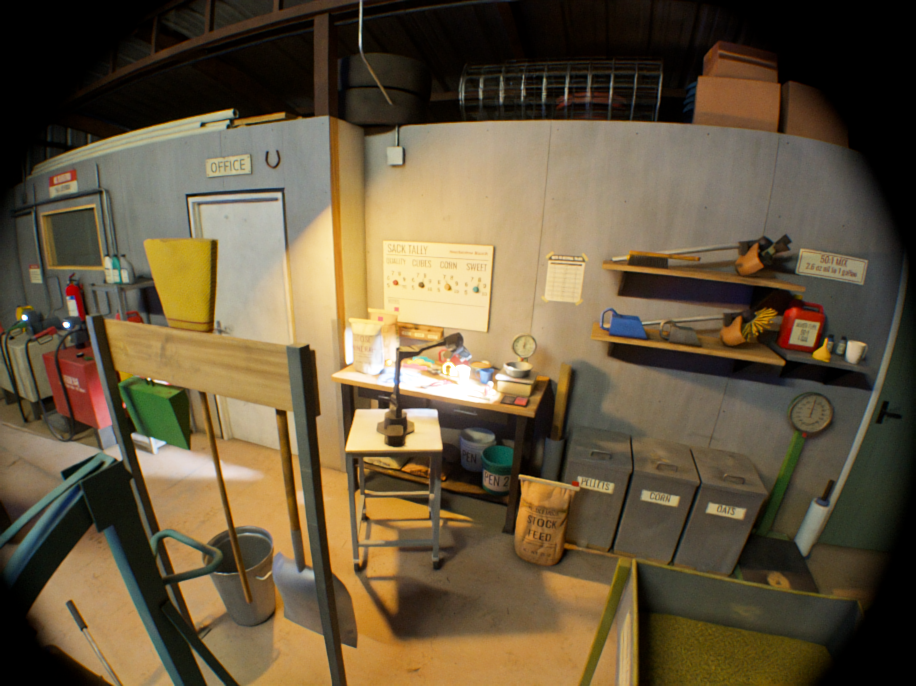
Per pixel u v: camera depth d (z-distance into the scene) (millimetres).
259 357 1062
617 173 2242
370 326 2613
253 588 1808
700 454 2393
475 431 3020
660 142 2110
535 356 2771
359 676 1722
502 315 2756
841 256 1951
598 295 2504
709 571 2290
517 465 2453
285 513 2735
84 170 3185
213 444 1344
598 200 2326
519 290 2662
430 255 2772
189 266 1098
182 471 3115
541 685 1705
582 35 2795
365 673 1737
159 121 4915
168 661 1005
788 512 2498
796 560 2222
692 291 2308
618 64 3065
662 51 2784
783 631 986
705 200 2129
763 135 1913
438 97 3927
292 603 1550
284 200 2619
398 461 2903
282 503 2831
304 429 1036
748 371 2333
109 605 1915
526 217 2498
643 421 2661
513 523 2621
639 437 2581
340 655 1392
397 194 2728
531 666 1792
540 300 2637
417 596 2156
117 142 3048
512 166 2425
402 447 2049
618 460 2315
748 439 2455
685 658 946
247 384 1112
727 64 1957
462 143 2476
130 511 846
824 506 2256
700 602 1048
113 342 1286
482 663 1805
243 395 1132
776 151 1915
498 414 2396
